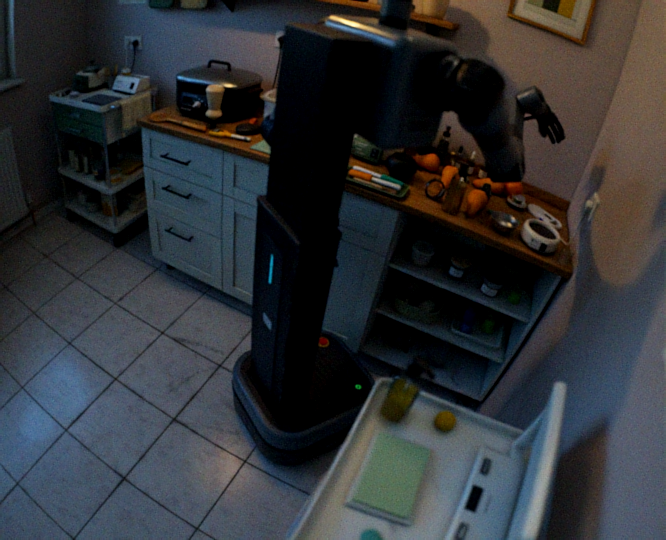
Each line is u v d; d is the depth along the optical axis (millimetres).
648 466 415
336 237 938
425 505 658
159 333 1823
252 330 1300
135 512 1173
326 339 1628
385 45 697
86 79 1850
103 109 1697
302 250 906
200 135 1505
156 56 1930
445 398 1799
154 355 1724
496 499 653
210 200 1679
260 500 1320
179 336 1834
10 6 1431
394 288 1774
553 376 1000
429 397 829
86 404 1454
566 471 663
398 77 710
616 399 607
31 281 1890
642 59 922
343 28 777
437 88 704
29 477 1132
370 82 760
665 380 472
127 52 1986
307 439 1309
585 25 1102
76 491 1162
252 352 1364
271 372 1250
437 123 831
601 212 1073
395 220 1378
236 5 1612
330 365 1544
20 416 1312
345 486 673
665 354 495
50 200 2367
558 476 685
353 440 750
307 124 773
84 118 1803
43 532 991
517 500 673
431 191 1415
